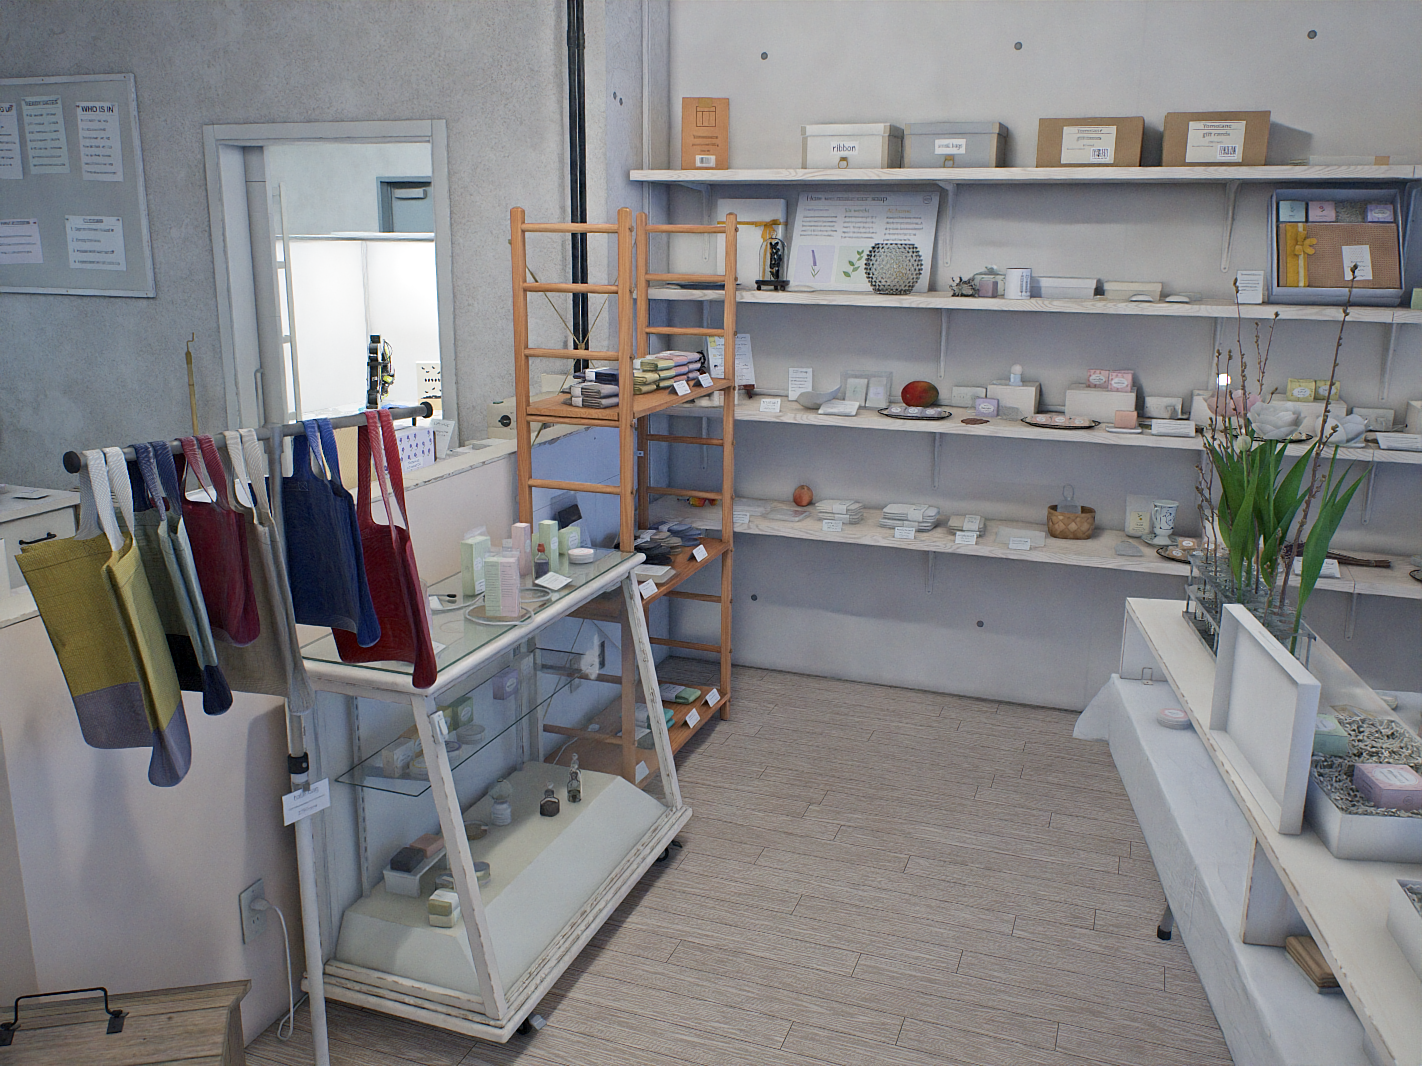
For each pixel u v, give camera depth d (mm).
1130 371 4094
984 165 3973
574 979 2881
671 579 3778
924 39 4177
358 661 2379
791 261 4392
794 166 4428
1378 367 3925
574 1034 2684
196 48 4550
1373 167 3445
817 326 4532
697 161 4163
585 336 3968
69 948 2156
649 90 4314
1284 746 1782
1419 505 3973
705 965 2941
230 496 2014
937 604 4613
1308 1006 1648
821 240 4372
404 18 4231
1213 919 1905
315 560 2204
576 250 3848
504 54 4133
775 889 3283
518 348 3388
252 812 2581
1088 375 4137
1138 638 2820
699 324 4690
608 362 4243
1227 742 2017
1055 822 3672
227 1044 1916
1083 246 4150
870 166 4099
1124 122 3786
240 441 1970
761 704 4560
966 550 4099
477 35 4151
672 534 4188
